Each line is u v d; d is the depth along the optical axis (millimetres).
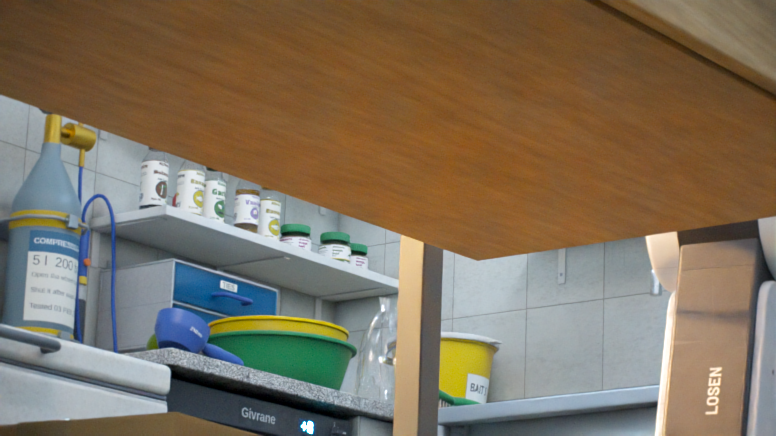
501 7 1621
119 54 1751
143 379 3803
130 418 1414
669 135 1909
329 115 1889
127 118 1915
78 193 4513
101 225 4649
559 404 4143
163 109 1887
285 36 1699
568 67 1746
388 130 1924
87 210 4674
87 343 4622
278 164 2037
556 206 2143
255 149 1993
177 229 4656
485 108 1855
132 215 4597
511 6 1619
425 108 1861
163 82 1816
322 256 4909
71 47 1738
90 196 4686
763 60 1763
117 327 4609
